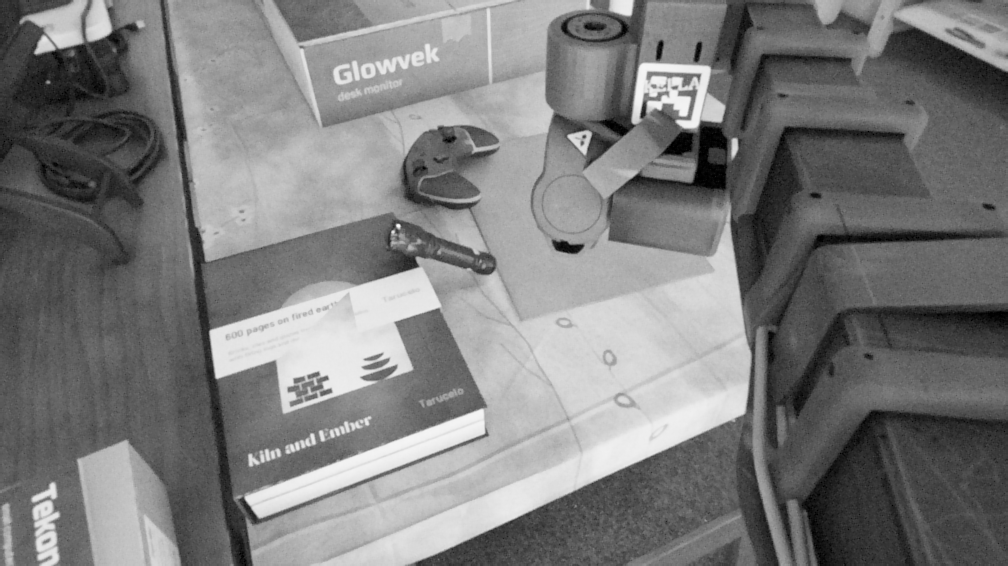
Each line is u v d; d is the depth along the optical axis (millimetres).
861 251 159
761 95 244
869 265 155
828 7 2793
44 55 984
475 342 666
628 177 286
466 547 1258
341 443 528
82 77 1012
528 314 687
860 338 143
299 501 540
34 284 726
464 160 889
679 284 719
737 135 274
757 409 174
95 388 622
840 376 128
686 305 696
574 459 571
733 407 639
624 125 300
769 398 181
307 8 946
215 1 1315
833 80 232
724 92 2469
